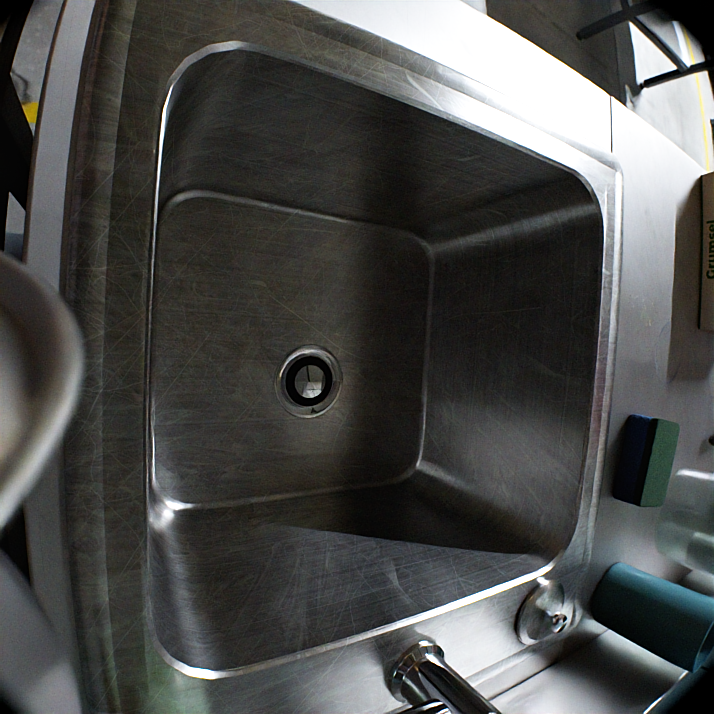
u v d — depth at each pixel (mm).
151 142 197
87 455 194
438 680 275
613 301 390
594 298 384
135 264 199
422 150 332
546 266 428
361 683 284
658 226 434
